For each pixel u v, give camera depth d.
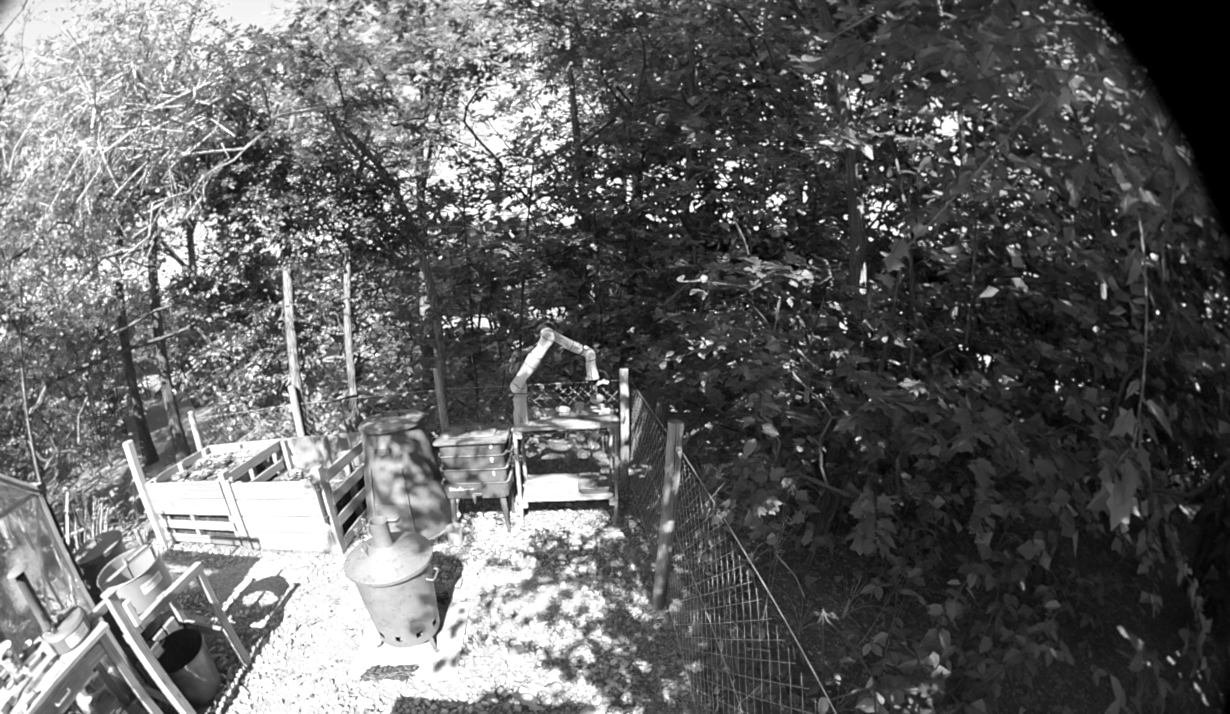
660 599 2.297
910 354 1.738
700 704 1.565
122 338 4.527
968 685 0.921
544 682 1.918
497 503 3.655
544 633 2.210
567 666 1.989
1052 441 0.699
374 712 1.715
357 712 1.738
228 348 4.009
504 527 3.295
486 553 3.000
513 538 3.165
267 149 2.610
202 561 2.891
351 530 3.174
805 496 1.784
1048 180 0.448
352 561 1.913
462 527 3.368
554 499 3.203
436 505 3.199
